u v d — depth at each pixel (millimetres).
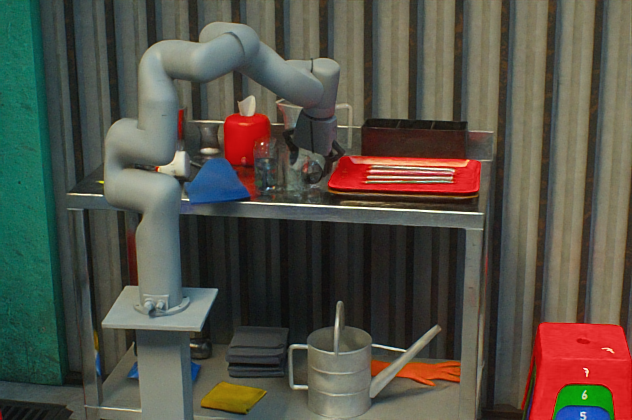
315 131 3007
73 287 3743
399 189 2931
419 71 3327
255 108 3454
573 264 3400
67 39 3446
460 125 3240
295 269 3590
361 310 3562
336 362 3112
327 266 3522
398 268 3499
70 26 3432
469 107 3341
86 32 3474
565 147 3327
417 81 3332
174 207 2662
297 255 3574
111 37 3420
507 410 3566
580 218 3354
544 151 3299
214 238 3605
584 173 3312
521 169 3370
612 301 3413
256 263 3606
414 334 3577
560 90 3280
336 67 2921
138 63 3458
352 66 3342
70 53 3458
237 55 2634
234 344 3423
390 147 3194
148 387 2783
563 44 3239
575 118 3277
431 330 3137
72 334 3800
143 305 2735
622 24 3187
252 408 3220
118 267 3663
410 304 3513
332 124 2996
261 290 3631
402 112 3351
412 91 3313
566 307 3445
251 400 3242
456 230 3416
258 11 3363
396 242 3476
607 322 3442
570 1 3200
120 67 3480
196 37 3375
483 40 3268
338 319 3103
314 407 3190
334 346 3102
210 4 3381
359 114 3375
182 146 3305
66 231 3688
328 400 3153
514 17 3240
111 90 3471
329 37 3339
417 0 3232
